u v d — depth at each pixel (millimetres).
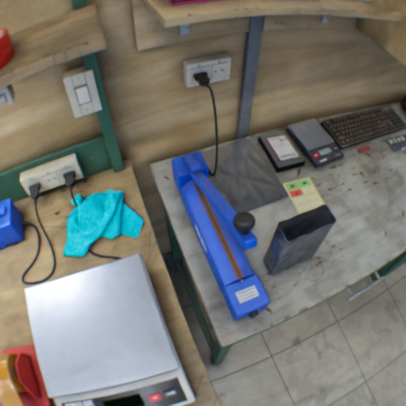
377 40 792
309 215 719
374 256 829
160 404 544
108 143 837
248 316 747
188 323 1498
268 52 856
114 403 527
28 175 790
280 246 694
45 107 724
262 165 1006
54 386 501
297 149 1025
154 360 552
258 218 906
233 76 888
